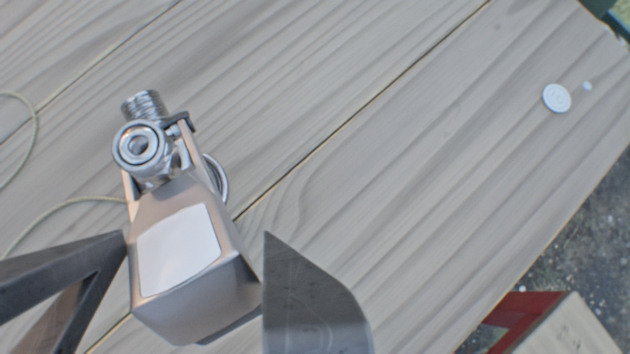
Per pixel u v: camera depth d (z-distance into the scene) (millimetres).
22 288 92
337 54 292
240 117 278
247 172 269
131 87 279
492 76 294
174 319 124
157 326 123
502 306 434
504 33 303
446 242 265
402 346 249
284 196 267
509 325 438
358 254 261
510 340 353
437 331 252
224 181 235
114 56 284
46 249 113
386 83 289
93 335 241
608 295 1120
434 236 265
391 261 260
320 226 263
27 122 271
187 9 295
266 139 275
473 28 303
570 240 1152
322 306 81
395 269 259
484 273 261
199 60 286
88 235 255
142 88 279
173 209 152
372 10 302
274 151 273
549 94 291
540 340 330
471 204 271
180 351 242
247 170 269
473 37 301
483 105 288
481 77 293
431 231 266
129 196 173
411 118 283
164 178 177
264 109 280
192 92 280
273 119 278
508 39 302
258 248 258
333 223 264
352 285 256
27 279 94
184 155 189
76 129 270
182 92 280
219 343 244
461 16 305
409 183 273
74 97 276
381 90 290
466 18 309
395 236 264
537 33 305
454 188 273
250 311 138
